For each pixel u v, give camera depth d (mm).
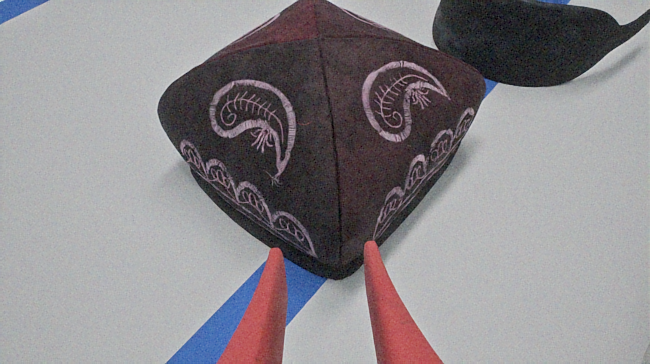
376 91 288
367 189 270
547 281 304
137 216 348
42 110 423
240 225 336
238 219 333
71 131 405
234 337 94
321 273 309
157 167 377
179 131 319
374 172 274
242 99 293
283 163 276
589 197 343
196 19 503
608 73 424
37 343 292
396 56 302
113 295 310
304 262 312
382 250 323
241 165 292
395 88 294
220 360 88
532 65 402
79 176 374
